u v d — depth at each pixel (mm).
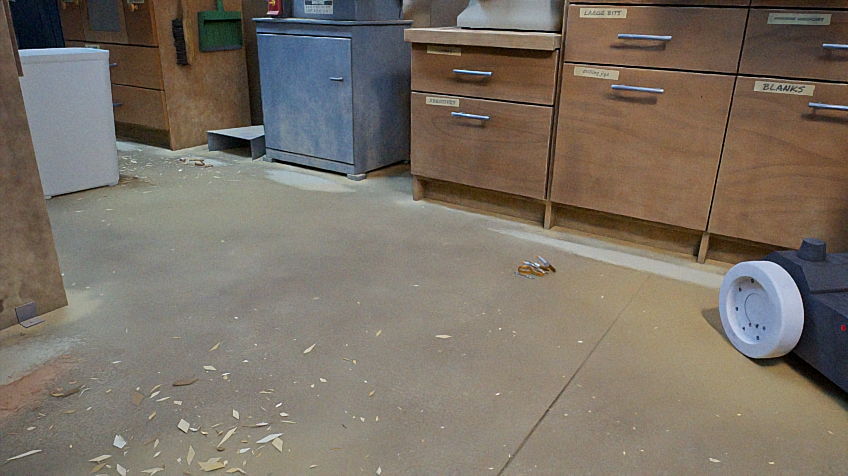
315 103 2445
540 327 1355
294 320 1363
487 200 2101
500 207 2080
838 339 1087
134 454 949
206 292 1485
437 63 1970
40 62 2002
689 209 1668
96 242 1774
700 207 1650
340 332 1318
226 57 3005
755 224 1586
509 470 934
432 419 1046
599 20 1651
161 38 2693
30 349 1223
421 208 2129
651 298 1501
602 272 1643
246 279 1558
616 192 1768
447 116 2009
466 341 1292
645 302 1480
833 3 1358
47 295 1362
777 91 1469
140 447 965
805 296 1162
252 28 3245
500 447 983
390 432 1012
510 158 1926
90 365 1178
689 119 1599
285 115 2559
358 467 934
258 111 3409
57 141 2115
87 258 1664
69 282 1520
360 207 2127
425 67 2000
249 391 1111
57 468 916
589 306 1454
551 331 1339
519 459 957
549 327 1355
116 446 966
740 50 1488
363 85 2368
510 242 1839
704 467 947
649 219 1737
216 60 2960
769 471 940
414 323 1361
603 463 952
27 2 4380
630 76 1650
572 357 1241
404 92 2607
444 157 2063
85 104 2151
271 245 1780
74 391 1095
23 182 1270
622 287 1557
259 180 2423
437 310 1421
